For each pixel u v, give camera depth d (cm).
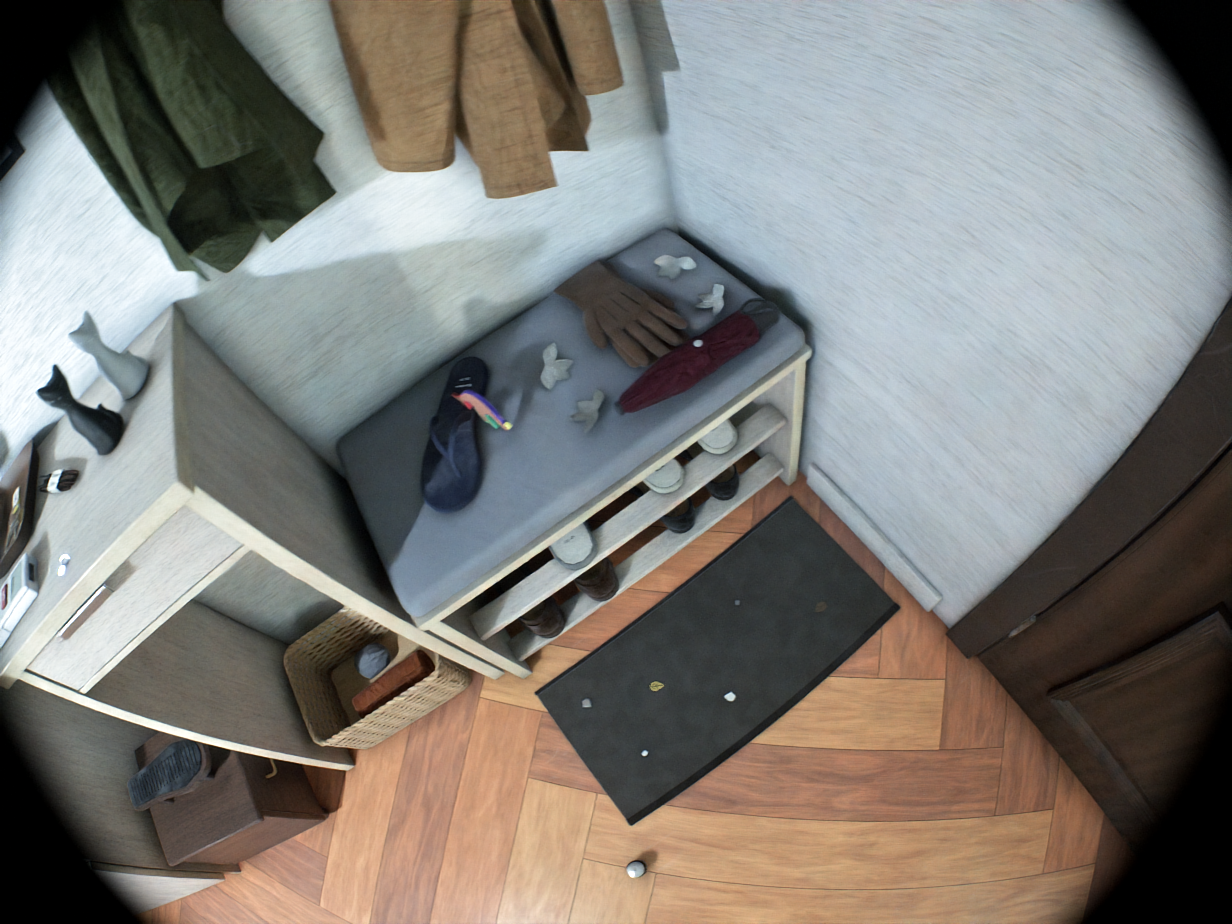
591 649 109.5
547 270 91.7
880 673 94.9
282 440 75.2
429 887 88.3
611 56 55.4
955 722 86.2
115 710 53.2
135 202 43.5
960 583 84.0
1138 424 38.2
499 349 90.0
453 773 100.9
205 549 50.0
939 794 80.1
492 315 91.6
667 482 96.7
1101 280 35.3
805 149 59.8
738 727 95.7
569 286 90.5
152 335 55.6
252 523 52.2
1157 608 43.2
